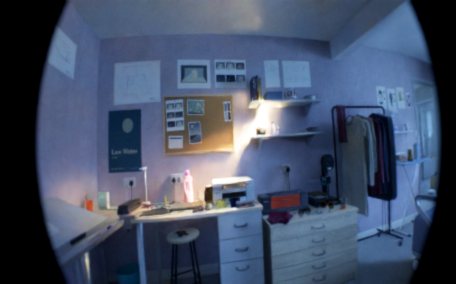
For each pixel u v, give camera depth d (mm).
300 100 2250
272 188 2356
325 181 2086
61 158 1432
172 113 2194
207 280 2039
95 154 2008
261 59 2432
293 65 2502
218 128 2275
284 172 2368
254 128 2362
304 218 1675
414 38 2370
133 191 2082
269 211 1868
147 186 2112
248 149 2334
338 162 2535
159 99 2190
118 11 1751
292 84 2483
